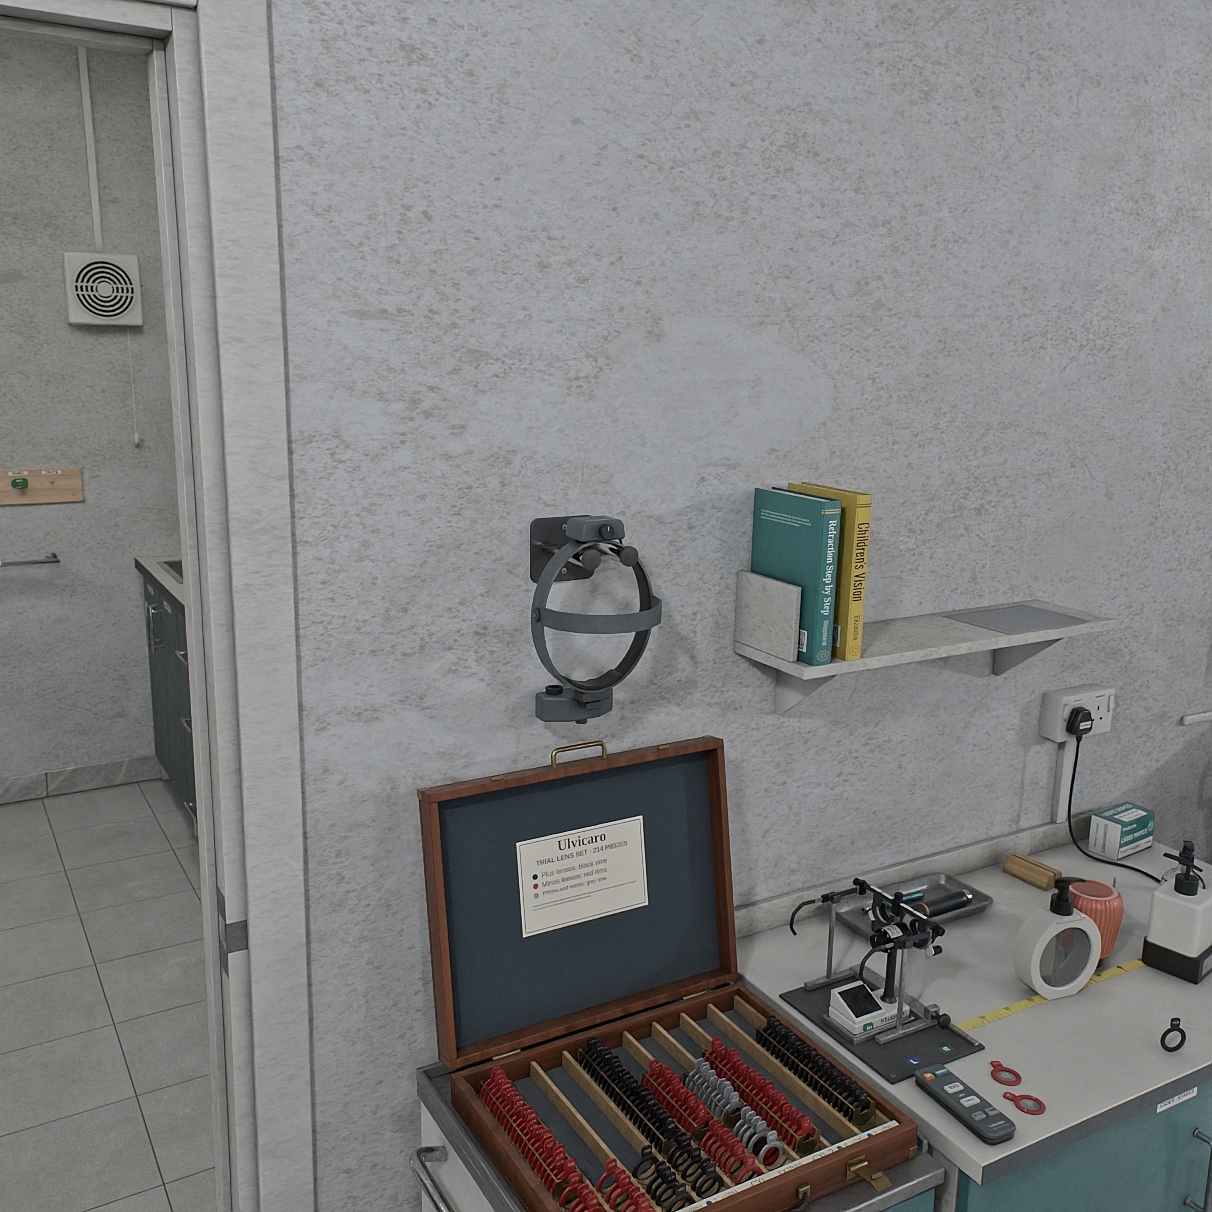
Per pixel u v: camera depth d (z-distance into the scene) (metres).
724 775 1.737
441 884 1.520
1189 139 2.095
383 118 1.392
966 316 1.921
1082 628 1.966
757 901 1.953
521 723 1.659
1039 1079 1.594
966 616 1.999
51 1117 2.713
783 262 1.719
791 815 1.958
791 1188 1.365
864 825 2.050
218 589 1.409
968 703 2.119
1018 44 1.855
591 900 1.665
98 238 4.173
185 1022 3.073
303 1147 1.607
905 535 1.956
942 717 2.093
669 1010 1.686
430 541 1.532
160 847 4.070
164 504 4.480
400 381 1.467
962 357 1.936
